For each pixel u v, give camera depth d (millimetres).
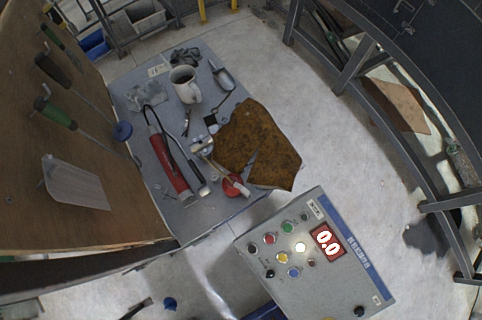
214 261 1483
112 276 1387
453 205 1210
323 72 2062
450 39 722
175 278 1426
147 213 568
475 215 1608
